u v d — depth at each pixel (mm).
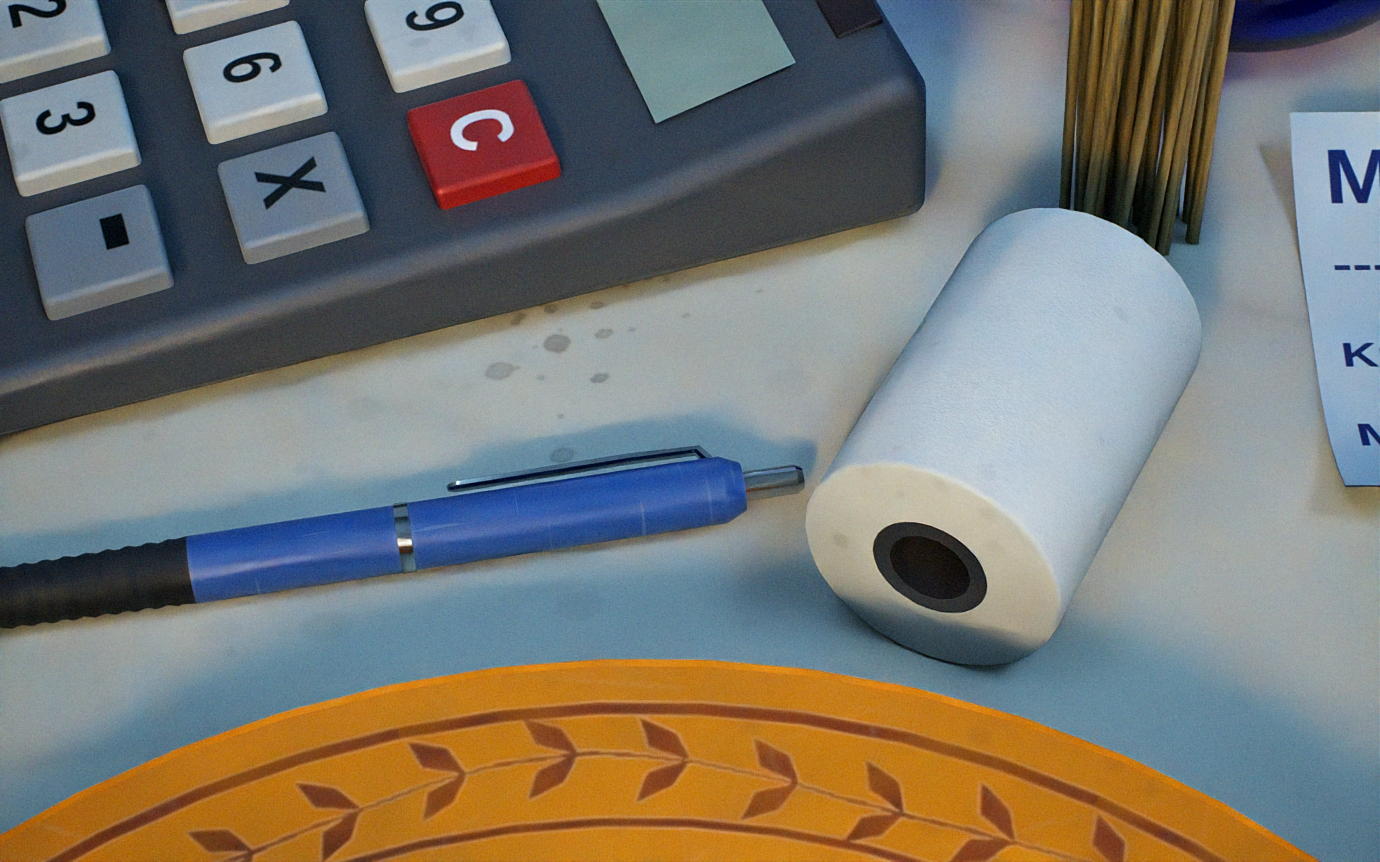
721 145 454
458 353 461
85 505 441
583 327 464
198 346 444
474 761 376
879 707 377
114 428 452
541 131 458
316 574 421
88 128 471
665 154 456
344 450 446
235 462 446
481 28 478
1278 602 416
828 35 463
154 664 418
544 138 457
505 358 459
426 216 453
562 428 448
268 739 378
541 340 462
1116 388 404
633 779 374
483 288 453
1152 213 461
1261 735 400
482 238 450
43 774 404
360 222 450
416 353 461
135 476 445
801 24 466
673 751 376
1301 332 455
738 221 460
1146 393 409
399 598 425
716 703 379
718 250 463
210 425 452
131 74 486
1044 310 406
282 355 450
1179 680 407
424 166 458
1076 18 439
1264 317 458
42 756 407
